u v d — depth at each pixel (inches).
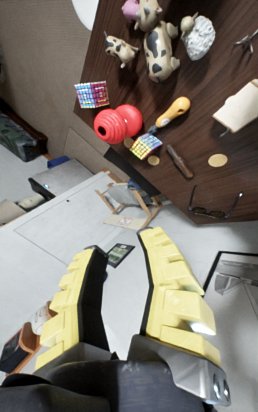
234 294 18.25
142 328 2.00
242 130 12.84
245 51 9.58
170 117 14.13
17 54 53.70
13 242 53.11
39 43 46.34
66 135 76.14
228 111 11.12
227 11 8.81
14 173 92.41
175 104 12.87
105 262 4.48
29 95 67.31
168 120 14.64
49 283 54.66
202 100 12.68
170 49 10.34
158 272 2.64
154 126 16.01
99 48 13.66
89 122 21.36
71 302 2.89
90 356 1.99
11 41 50.90
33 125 85.23
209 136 14.56
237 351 13.90
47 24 41.04
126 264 41.44
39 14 40.17
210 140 14.80
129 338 21.87
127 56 10.92
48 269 55.72
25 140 79.65
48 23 40.72
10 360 30.03
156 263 2.85
